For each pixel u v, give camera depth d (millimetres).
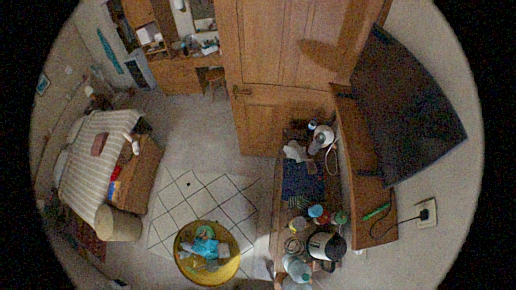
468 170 116
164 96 2504
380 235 353
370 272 406
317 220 724
